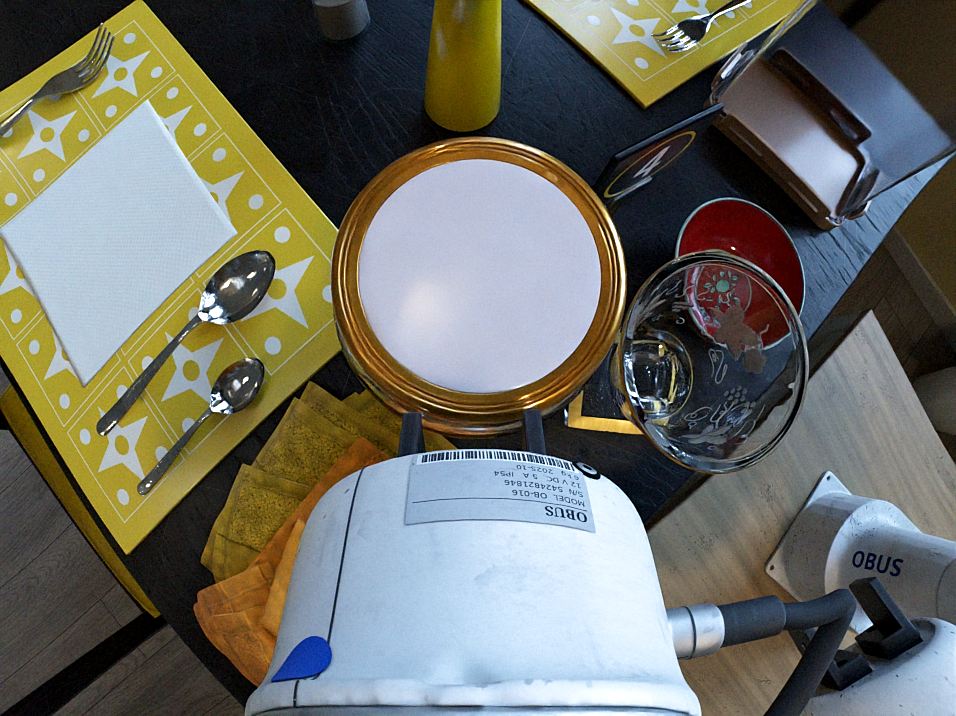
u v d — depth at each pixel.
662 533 0.458
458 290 0.147
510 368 0.146
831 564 0.389
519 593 0.073
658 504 0.326
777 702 0.087
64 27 0.337
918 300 1.175
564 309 0.148
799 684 0.086
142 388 0.302
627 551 0.087
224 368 0.314
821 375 0.484
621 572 0.082
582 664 0.063
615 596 0.077
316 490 0.277
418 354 0.145
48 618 0.957
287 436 0.296
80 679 0.446
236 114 0.331
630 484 0.326
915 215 1.045
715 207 0.309
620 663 0.065
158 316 0.314
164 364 0.311
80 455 0.300
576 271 0.150
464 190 0.150
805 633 0.157
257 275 0.316
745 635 0.084
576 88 0.353
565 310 0.148
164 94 0.330
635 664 0.066
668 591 0.453
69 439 0.301
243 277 0.317
